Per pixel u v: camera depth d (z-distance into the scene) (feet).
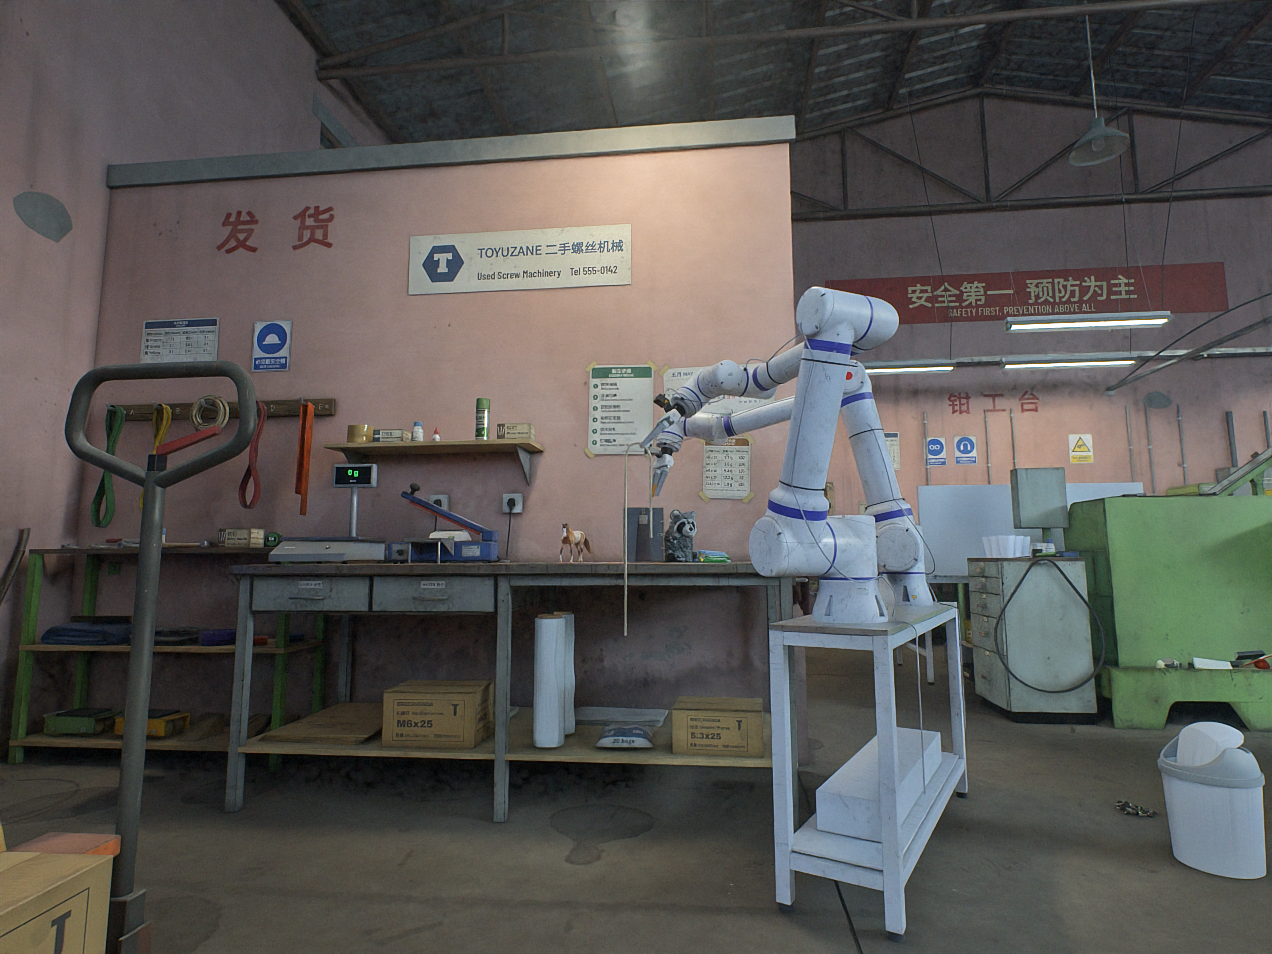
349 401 11.139
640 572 7.664
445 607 7.970
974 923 5.483
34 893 2.435
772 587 9.827
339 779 9.130
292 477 11.088
